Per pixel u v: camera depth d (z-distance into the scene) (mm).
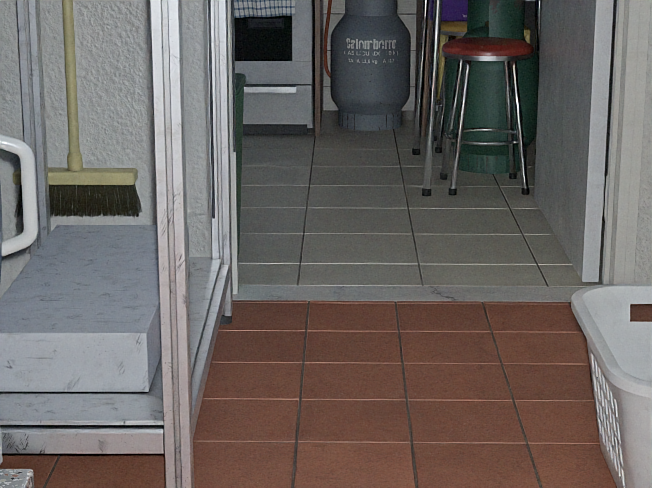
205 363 2355
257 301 3158
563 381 2661
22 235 1818
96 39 3018
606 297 2377
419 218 3922
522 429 2435
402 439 2387
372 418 2479
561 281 3316
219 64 2842
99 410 2116
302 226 3832
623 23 3040
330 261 3486
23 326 2192
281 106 5098
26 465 2279
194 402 2178
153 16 1898
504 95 4412
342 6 5604
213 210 2089
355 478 2232
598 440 2383
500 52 4078
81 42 3020
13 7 3002
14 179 3011
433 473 2251
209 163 3082
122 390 2187
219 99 2867
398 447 2354
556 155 3689
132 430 2068
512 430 2426
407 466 2278
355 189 4283
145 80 3040
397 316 3058
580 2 3319
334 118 5529
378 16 5179
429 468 2270
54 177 3008
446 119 4553
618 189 3090
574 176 3398
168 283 1999
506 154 4502
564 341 2889
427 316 3052
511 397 2584
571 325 2992
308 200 4145
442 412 2507
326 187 4310
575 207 3381
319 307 3115
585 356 2799
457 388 2624
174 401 2054
